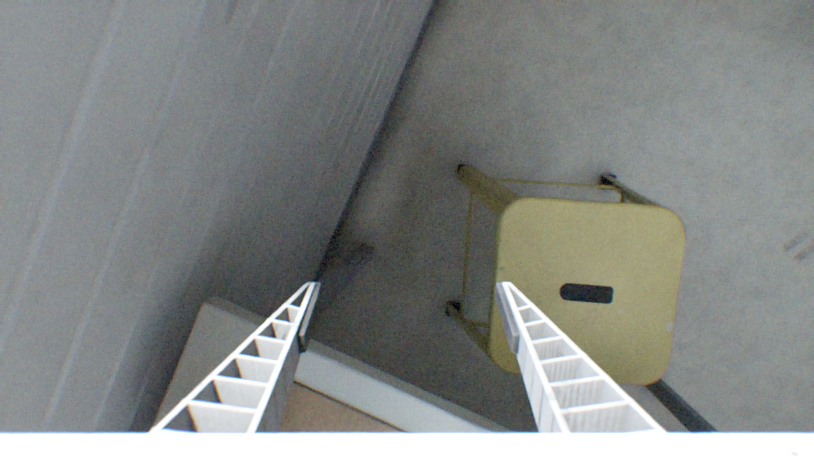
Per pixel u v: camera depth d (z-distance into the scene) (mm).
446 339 1171
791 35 1058
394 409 420
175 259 399
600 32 1080
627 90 1089
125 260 328
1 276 231
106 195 280
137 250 337
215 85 342
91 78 234
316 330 1187
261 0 352
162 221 352
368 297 1171
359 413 418
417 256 1154
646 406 1159
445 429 419
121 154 277
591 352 688
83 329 316
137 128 280
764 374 1136
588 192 1117
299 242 815
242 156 438
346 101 704
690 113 1086
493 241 1140
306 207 748
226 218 464
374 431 419
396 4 739
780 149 1083
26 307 257
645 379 688
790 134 1079
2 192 212
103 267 310
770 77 1069
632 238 669
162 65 277
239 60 359
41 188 232
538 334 154
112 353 366
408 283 1162
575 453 76
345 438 78
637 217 666
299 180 647
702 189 1102
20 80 197
